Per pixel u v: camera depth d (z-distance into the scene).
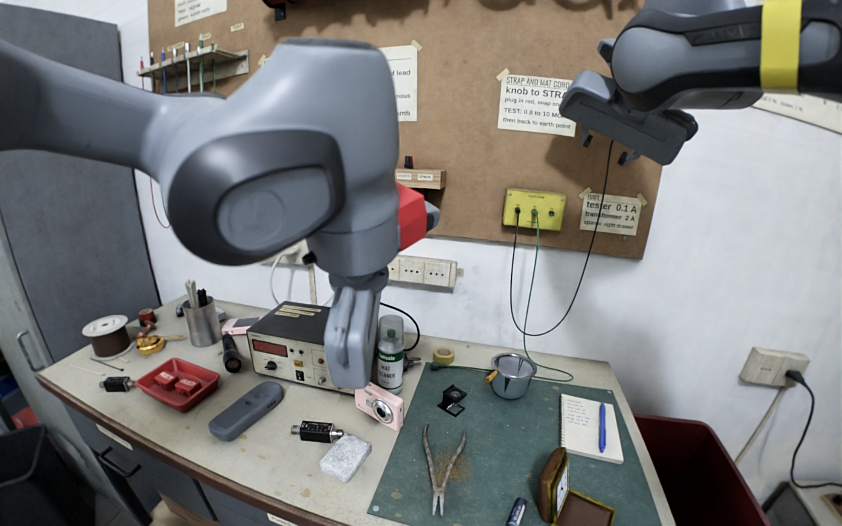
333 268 0.284
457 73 0.586
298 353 0.622
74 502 0.973
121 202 0.917
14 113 0.137
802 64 0.120
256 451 0.496
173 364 0.673
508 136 0.606
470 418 0.573
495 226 0.683
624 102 0.397
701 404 0.687
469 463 0.481
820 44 0.105
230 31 0.671
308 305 0.744
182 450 0.482
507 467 0.470
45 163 0.666
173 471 0.523
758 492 0.709
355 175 0.221
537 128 0.582
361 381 0.308
